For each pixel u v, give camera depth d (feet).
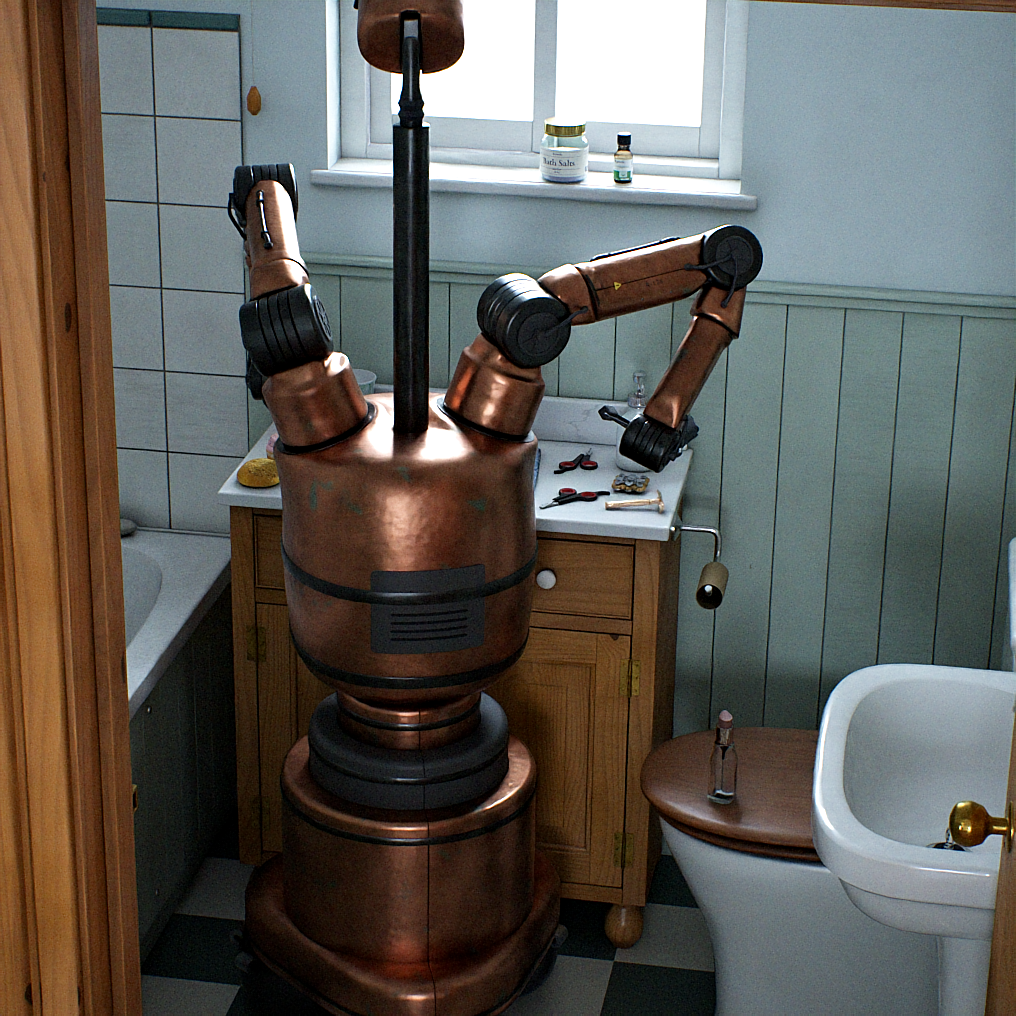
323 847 12.141
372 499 11.372
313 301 11.587
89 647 6.149
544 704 13.423
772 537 14.094
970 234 13.307
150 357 14.392
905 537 13.950
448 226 13.815
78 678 6.085
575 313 11.766
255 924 12.712
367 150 14.048
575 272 11.830
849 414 13.746
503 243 13.793
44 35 5.508
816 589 14.160
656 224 13.597
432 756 12.047
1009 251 13.303
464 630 11.616
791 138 13.293
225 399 14.403
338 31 13.806
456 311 13.941
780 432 13.904
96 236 5.840
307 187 13.880
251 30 13.492
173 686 13.642
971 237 13.312
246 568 13.438
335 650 11.709
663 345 13.795
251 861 14.108
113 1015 6.579
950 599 14.035
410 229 11.359
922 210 13.307
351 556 11.467
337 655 11.717
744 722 14.545
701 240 12.013
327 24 13.547
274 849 14.052
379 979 12.091
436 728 12.095
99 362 5.933
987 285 13.391
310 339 11.515
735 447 13.938
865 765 10.963
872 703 10.978
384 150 14.030
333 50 13.727
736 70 13.510
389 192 13.805
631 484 13.272
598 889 13.770
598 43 13.828
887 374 13.624
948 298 13.363
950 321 13.455
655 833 14.018
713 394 13.845
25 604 5.957
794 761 12.886
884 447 13.779
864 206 13.355
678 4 13.670
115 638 6.222
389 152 14.029
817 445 13.846
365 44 11.096
